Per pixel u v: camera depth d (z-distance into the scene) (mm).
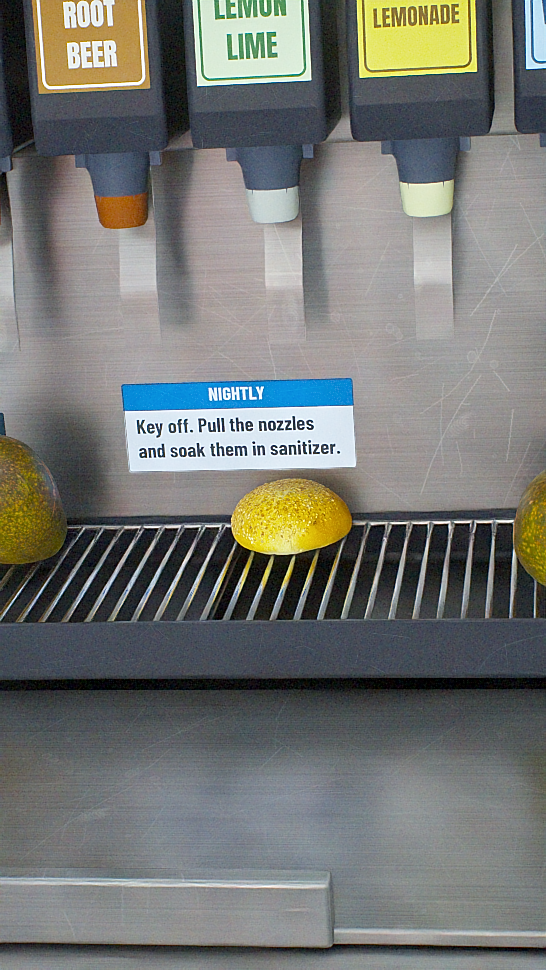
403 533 1208
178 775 972
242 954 826
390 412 1189
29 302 1197
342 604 1148
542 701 1029
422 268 1095
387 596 1155
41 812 943
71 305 1194
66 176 1168
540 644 1027
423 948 831
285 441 1204
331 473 1207
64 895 830
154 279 1118
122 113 1021
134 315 1125
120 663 1065
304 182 1149
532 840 885
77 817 935
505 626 1026
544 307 1154
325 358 1183
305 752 988
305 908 816
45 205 1175
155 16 1009
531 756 967
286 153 1044
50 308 1196
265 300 1176
